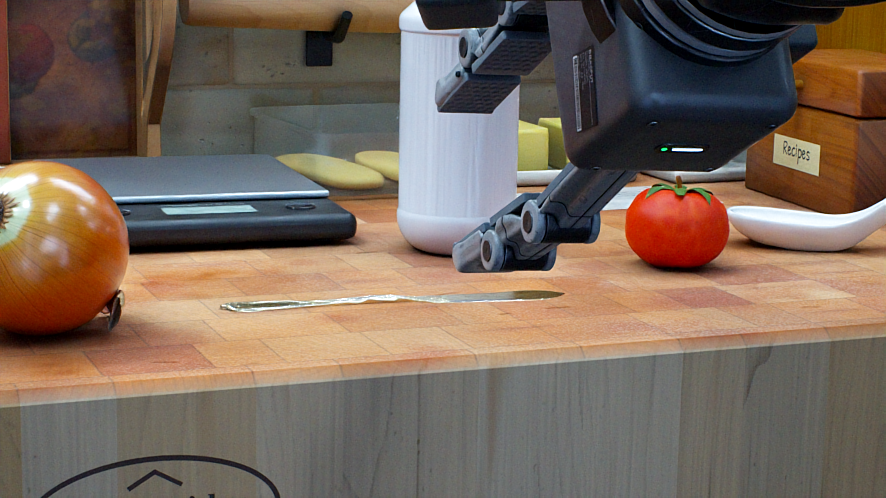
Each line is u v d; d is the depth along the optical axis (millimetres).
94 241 841
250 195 1129
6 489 781
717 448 908
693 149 612
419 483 852
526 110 1480
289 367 825
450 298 967
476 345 872
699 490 908
